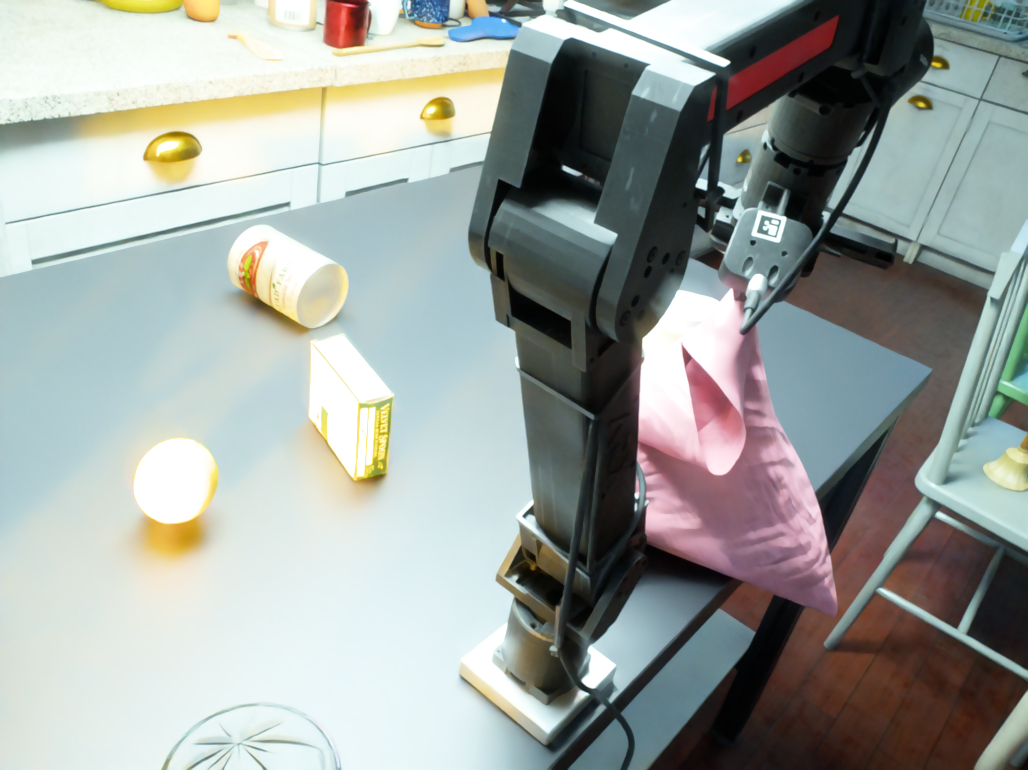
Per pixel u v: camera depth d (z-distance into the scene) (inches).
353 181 67.89
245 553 27.95
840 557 82.70
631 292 14.65
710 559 29.84
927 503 64.65
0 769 20.97
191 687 23.66
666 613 28.89
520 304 16.69
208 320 38.91
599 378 16.90
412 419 35.38
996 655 64.79
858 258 24.63
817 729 65.69
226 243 45.26
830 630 74.51
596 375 16.76
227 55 57.63
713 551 29.72
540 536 22.19
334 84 60.99
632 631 27.99
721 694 66.89
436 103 70.38
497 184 15.41
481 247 16.03
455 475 32.92
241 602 26.31
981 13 135.86
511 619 24.17
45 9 59.34
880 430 42.06
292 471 31.56
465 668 25.14
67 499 28.57
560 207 15.03
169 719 22.78
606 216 14.20
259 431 33.11
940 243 145.85
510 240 15.40
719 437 28.51
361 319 41.23
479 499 32.02
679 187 14.18
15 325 36.11
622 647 27.37
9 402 32.06
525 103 14.65
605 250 14.45
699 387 28.73
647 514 29.20
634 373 17.89
